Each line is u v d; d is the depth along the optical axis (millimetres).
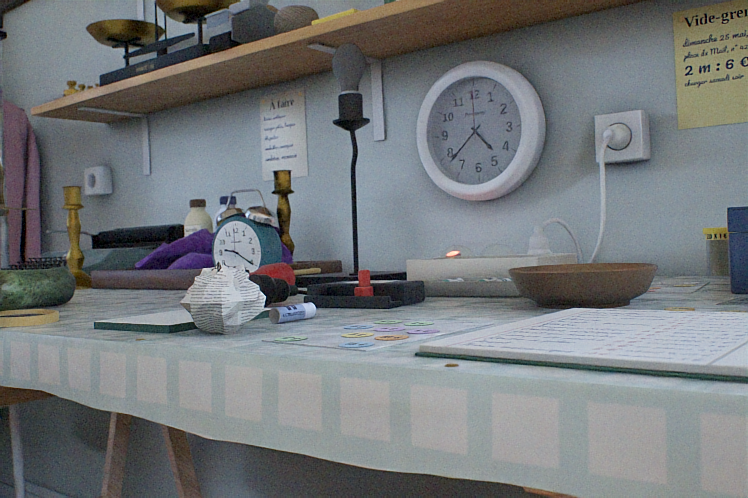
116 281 1338
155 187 1794
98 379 582
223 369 491
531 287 668
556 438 348
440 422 387
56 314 758
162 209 1781
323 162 1461
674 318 507
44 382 637
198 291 581
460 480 1296
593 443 337
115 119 1853
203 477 1729
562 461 346
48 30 2075
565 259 971
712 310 601
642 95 1077
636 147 1047
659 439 319
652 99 1069
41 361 639
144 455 1870
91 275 1388
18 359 663
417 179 1326
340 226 1441
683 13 1035
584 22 1126
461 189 1220
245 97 1589
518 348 409
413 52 1320
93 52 1938
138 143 1830
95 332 643
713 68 1014
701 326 460
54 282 964
